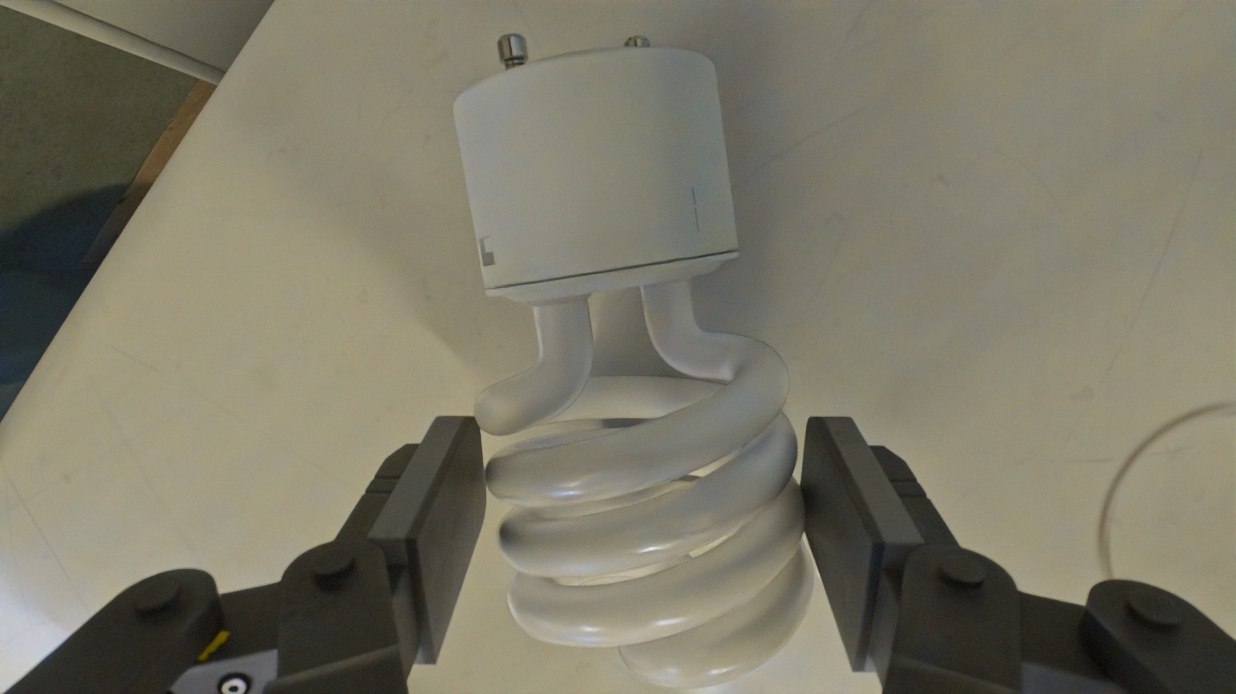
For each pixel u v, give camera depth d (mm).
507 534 115
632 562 101
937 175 144
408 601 92
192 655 76
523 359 155
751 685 161
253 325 159
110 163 897
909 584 79
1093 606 75
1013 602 76
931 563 82
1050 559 152
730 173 147
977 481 151
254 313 158
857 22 142
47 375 165
